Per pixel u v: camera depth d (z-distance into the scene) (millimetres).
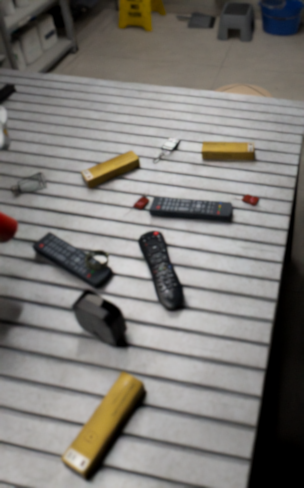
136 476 758
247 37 3886
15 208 1221
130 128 1519
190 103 1648
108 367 894
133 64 3548
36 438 789
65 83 1740
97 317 878
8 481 738
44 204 1235
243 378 880
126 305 999
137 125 1545
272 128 1534
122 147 1438
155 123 1544
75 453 746
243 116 1587
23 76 1776
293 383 1660
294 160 1404
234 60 3632
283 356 1739
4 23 2805
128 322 980
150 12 3982
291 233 1981
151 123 1544
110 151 1422
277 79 3406
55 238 1115
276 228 1190
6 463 758
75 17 3786
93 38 3901
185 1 4299
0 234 947
